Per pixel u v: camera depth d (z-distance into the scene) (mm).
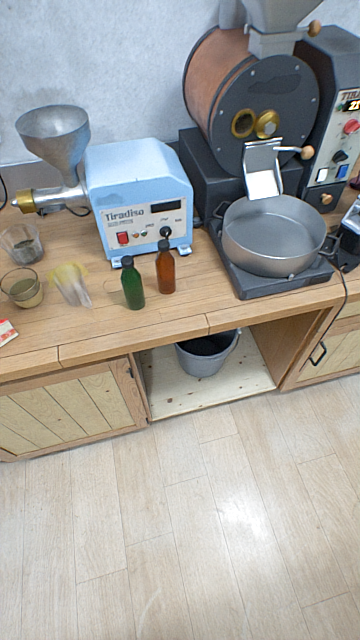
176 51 898
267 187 853
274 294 840
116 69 897
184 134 1018
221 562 1177
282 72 685
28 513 1278
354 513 1259
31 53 825
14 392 850
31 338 773
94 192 730
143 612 1101
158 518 1261
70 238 983
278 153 838
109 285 868
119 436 1447
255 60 672
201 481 1334
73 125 751
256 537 1219
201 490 1315
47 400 949
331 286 852
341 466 1359
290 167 895
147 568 1171
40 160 1026
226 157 810
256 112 739
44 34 803
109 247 868
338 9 916
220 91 712
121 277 884
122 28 831
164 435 1446
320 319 999
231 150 798
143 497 1304
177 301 832
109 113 980
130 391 1032
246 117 975
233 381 1465
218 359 1259
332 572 1155
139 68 909
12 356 745
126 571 1167
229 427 1462
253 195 846
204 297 838
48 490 1325
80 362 765
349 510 1265
